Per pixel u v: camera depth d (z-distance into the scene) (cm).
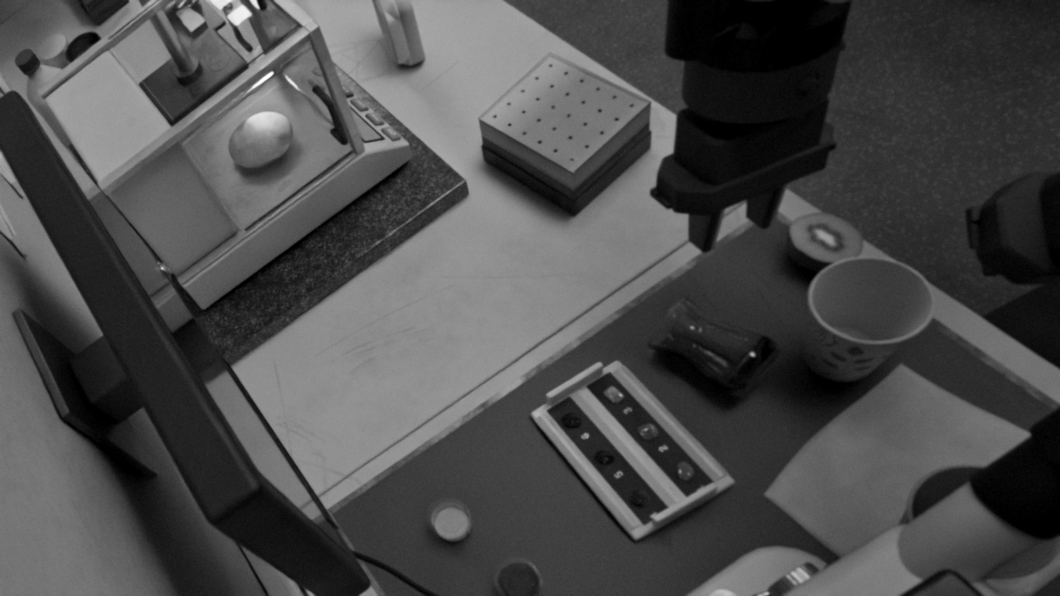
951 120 159.5
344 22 120.5
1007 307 128.8
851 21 176.2
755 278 81.7
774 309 79.7
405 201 99.3
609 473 78.6
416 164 100.9
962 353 71.9
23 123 53.6
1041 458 34.3
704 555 73.4
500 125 92.7
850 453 72.1
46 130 55.5
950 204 153.3
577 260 90.1
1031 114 154.1
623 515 76.2
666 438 77.9
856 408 73.3
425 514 85.1
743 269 82.5
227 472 36.5
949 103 161.0
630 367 83.0
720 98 57.1
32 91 123.4
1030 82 156.6
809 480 72.4
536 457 83.0
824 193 163.4
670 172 64.0
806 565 46.0
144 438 64.5
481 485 84.0
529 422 84.8
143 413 70.6
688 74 58.9
